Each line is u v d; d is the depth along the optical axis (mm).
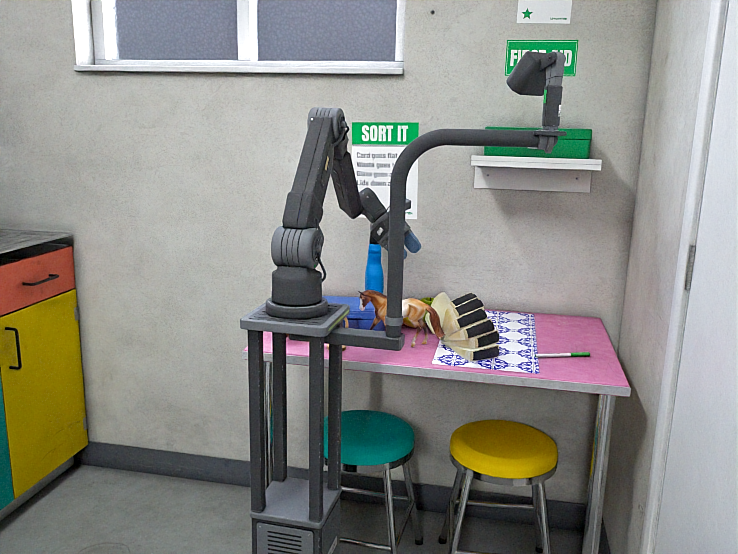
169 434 2522
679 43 1581
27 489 2269
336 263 2241
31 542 2146
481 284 2158
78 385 2505
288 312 1413
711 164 1264
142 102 2253
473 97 2036
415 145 1301
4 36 2301
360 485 2398
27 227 2448
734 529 1014
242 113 2192
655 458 1471
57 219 2416
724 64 1227
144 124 2269
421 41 2031
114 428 2566
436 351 1755
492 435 1942
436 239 2155
